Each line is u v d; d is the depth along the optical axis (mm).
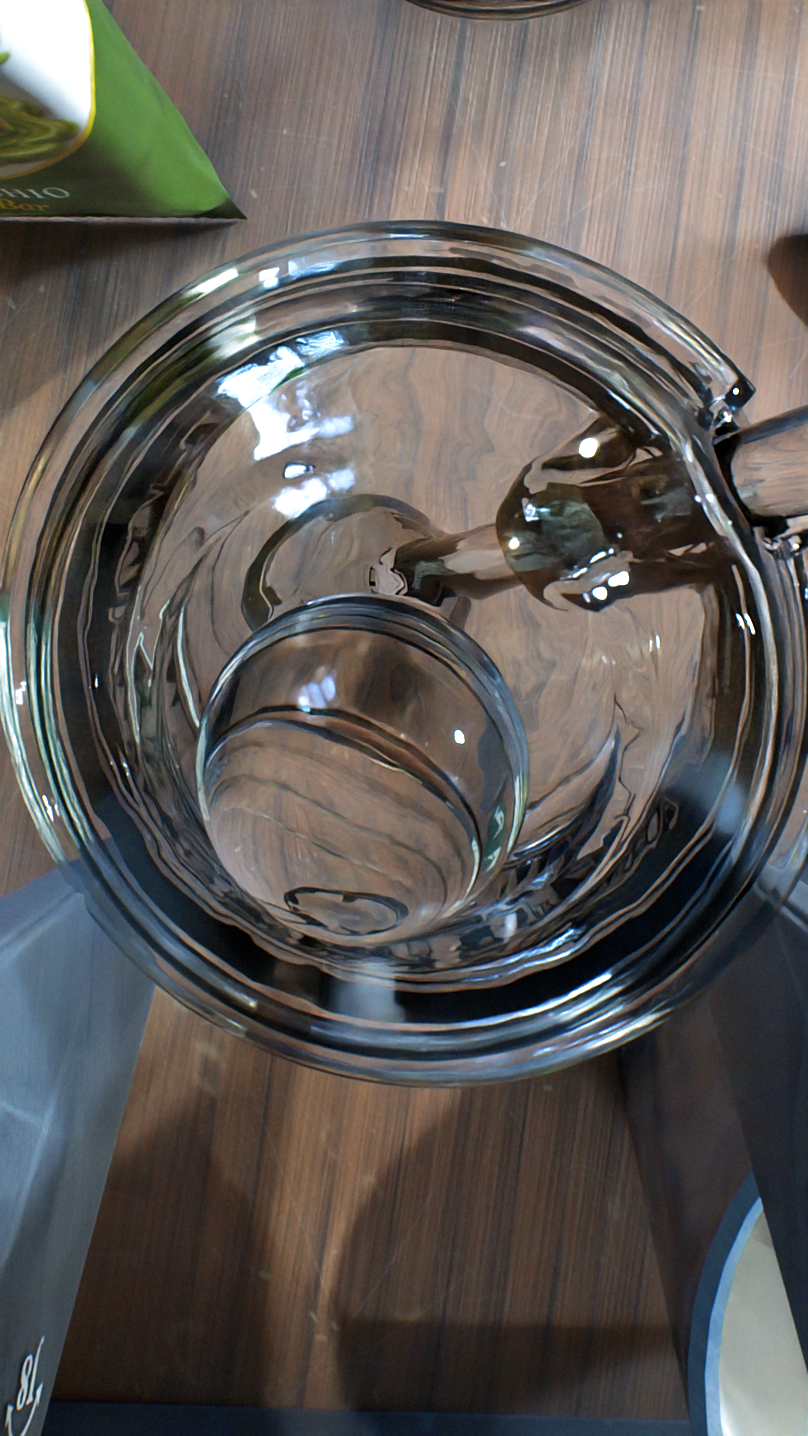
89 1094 108
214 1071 237
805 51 246
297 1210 233
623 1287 225
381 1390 227
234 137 258
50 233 261
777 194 244
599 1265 225
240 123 259
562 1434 219
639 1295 224
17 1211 91
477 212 250
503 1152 230
